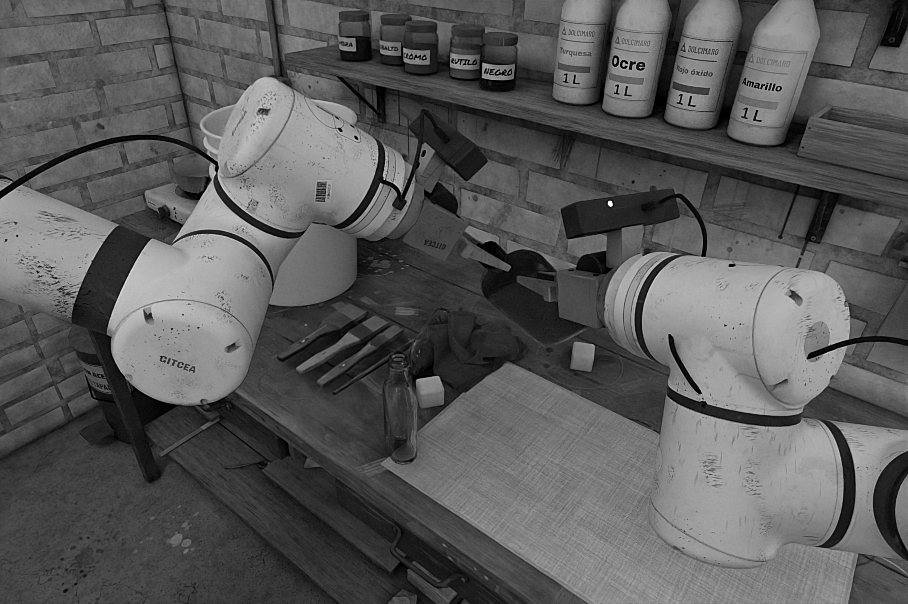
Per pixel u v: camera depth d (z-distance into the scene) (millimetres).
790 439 443
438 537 823
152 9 1882
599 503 868
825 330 426
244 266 508
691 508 458
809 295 410
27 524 1792
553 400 1050
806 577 778
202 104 2014
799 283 411
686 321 463
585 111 1020
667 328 480
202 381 461
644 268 519
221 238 519
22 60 1658
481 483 893
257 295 506
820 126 820
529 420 1007
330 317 1188
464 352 1130
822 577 777
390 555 1485
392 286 1360
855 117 864
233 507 1627
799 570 786
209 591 1632
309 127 524
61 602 1595
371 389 1071
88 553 1717
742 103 871
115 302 448
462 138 594
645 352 521
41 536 1759
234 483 1695
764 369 412
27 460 1997
